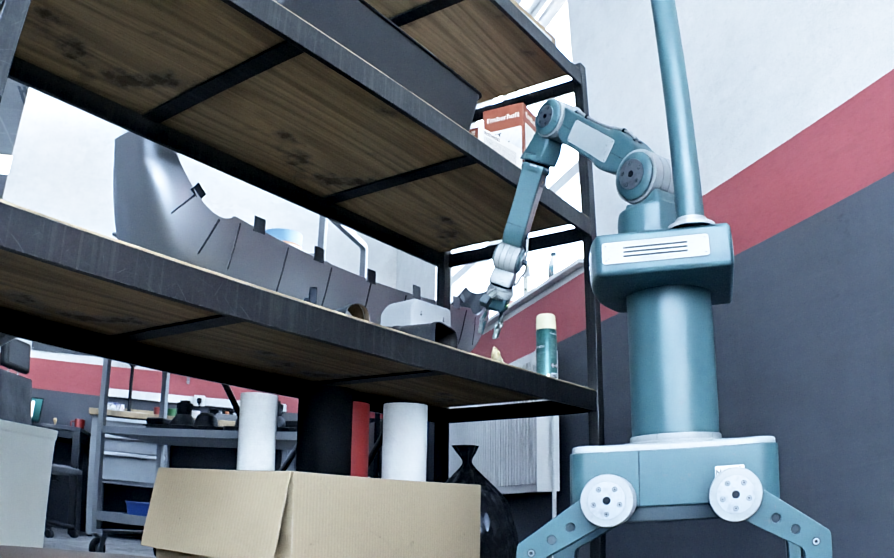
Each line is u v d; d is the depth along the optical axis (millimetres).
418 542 1614
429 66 1946
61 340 1517
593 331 2336
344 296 2417
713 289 1458
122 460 4974
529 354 3307
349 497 1461
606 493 1237
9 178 5795
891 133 1607
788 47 1998
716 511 1167
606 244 1392
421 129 1875
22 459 1843
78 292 1277
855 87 1732
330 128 1872
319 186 2211
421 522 1635
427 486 1676
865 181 1688
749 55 2178
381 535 1518
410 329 1909
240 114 1799
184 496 1481
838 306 1748
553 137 1850
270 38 1497
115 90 1670
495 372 1817
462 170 2099
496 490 2150
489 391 2227
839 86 1791
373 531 1501
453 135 1840
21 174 5836
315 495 1386
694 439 1322
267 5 1373
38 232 935
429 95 1946
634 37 2900
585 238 2436
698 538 2179
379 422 4718
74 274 1172
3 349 4482
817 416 1772
